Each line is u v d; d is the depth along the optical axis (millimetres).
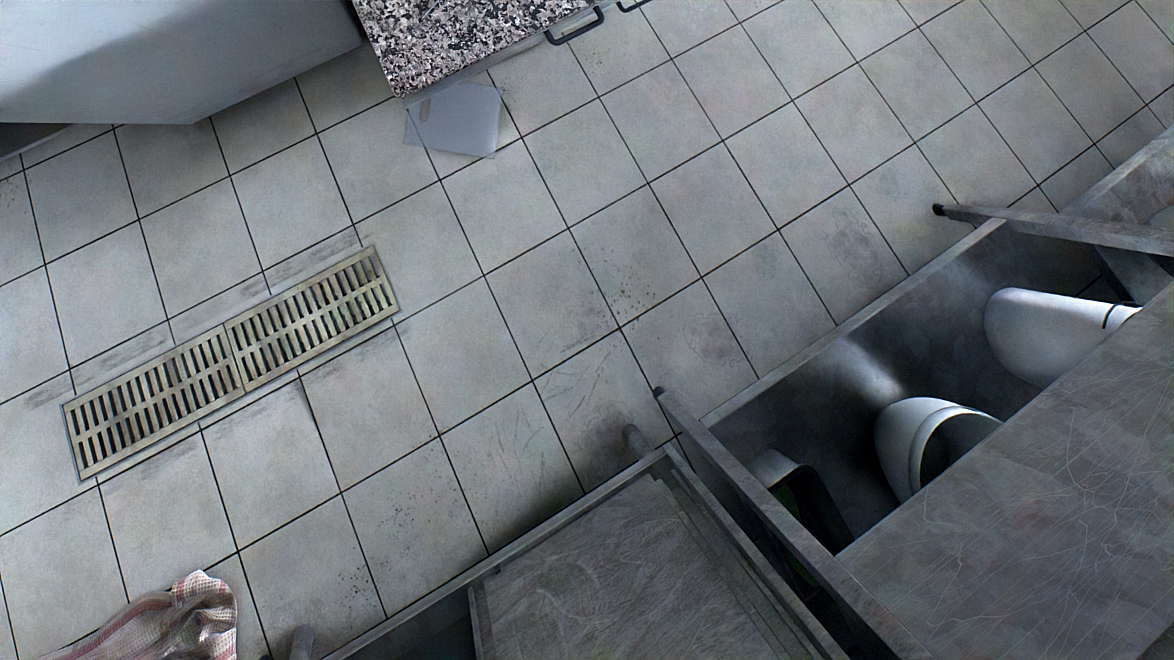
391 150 1415
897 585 656
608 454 1199
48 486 1159
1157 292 1127
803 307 1305
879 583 668
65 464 1173
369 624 1091
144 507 1151
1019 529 646
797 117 1461
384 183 1388
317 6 906
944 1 1584
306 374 1243
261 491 1166
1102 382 760
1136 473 634
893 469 951
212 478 1172
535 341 1273
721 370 1258
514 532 1149
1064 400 765
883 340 1111
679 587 803
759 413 1065
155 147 1407
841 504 1014
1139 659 472
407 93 664
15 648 1062
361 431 1207
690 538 871
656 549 881
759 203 1385
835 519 934
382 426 1211
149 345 1256
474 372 1250
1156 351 759
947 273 1155
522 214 1368
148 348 1254
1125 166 1236
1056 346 975
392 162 1405
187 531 1138
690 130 1445
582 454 1199
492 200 1378
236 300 1292
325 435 1203
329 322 1281
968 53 1530
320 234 1344
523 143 1427
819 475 1030
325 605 1101
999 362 1098
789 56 1518
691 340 1278
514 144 1426
